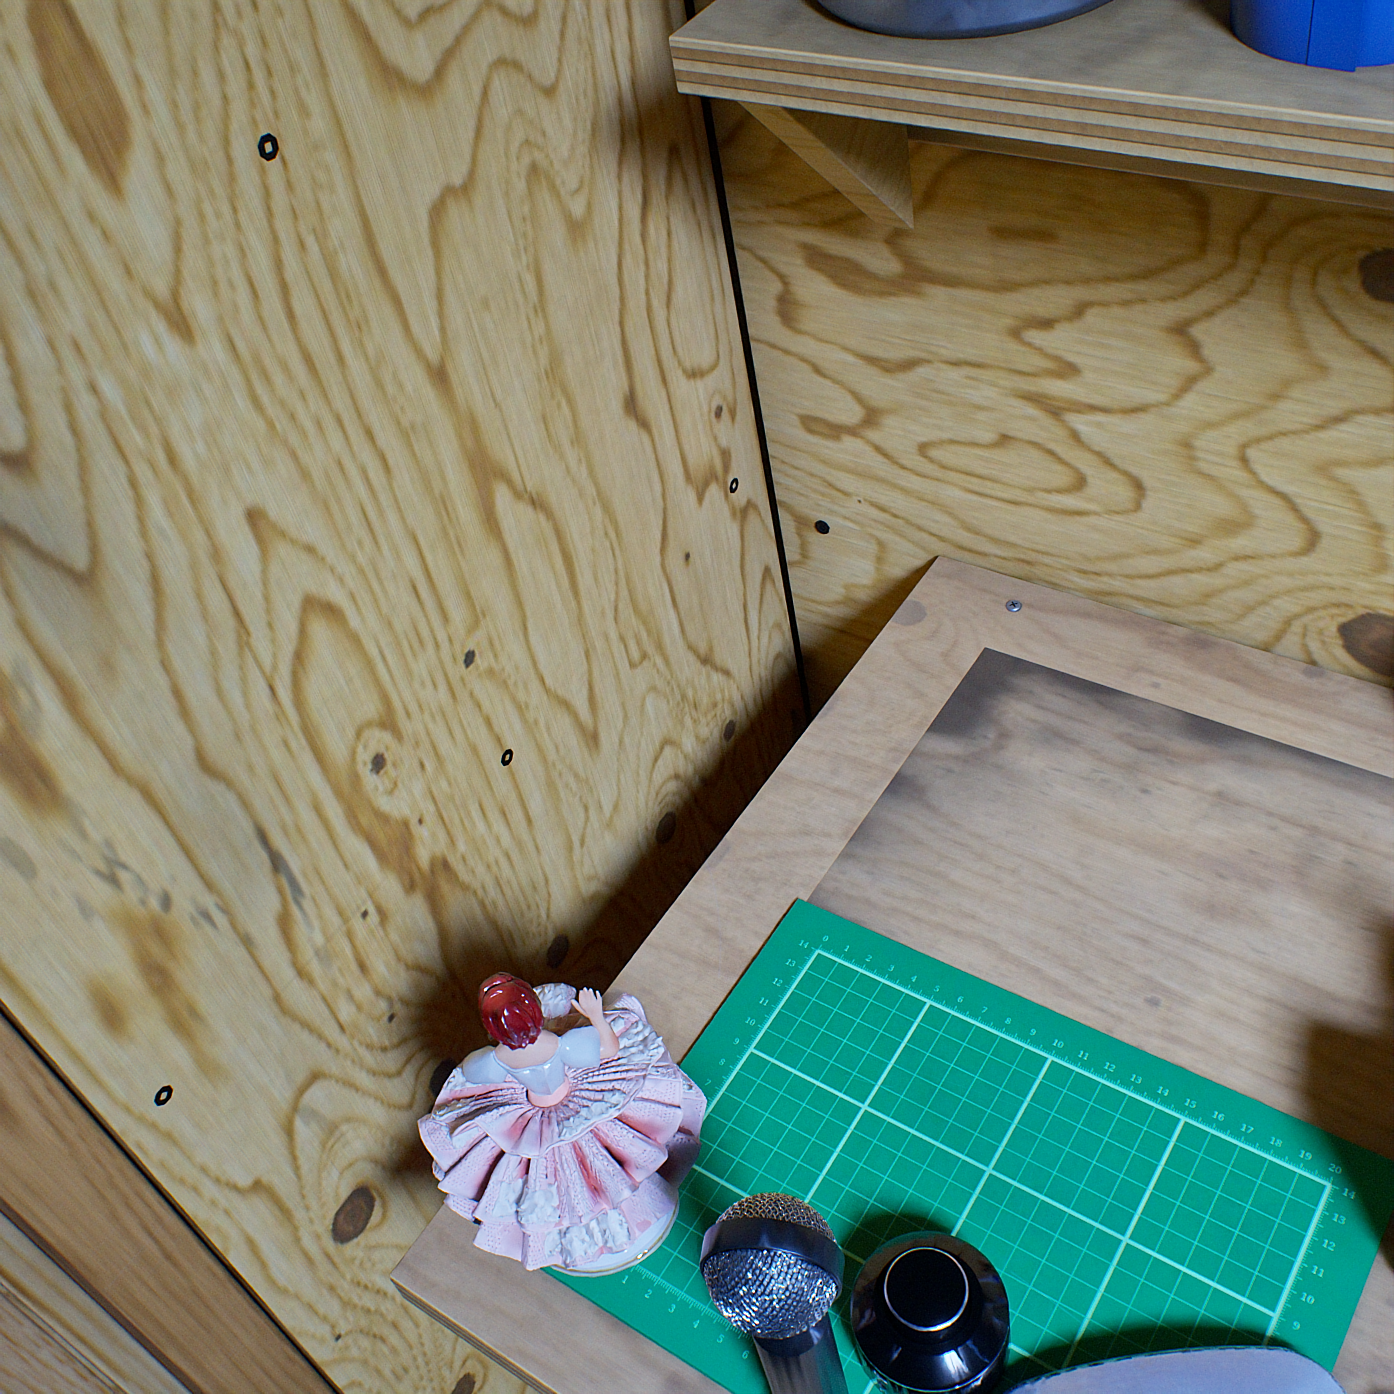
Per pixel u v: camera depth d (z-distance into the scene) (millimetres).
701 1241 531
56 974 508
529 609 663
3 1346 785
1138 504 670
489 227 571
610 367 659
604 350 652
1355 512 609
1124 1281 497
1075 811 637
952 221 626
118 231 444
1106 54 409
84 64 420
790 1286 391
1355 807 615
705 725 824
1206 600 684
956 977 587
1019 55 417
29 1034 509
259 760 556
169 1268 599
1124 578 704
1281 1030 553
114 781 504
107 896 516
